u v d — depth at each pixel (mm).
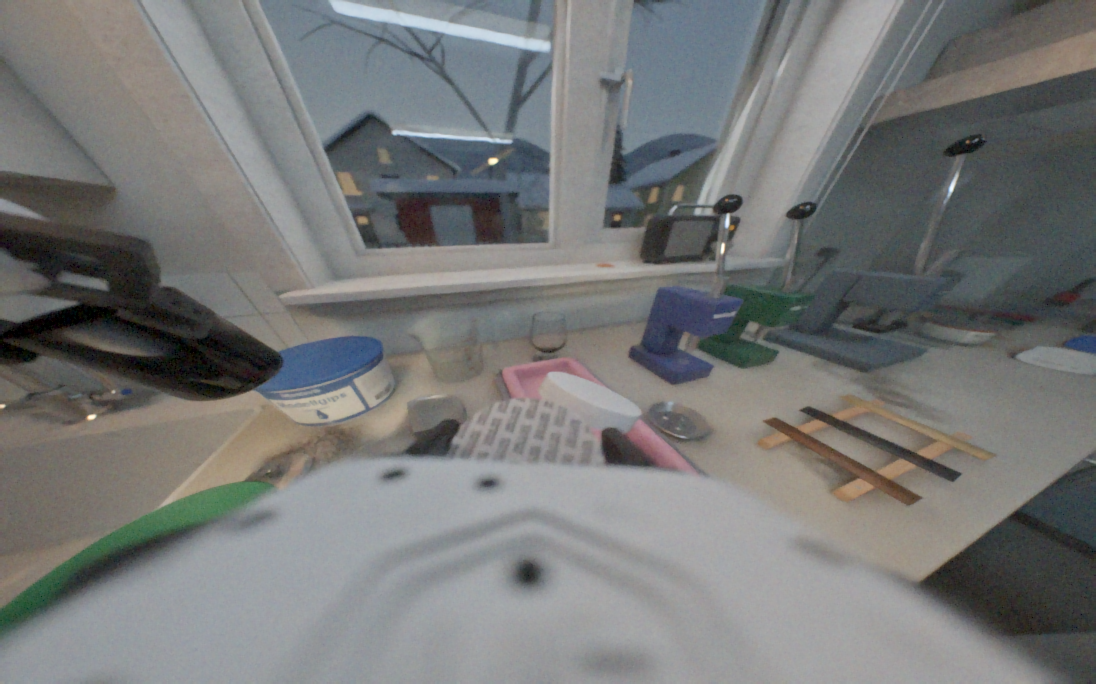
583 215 648
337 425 373
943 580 716
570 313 680
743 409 390
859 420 364
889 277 468
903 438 332
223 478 295
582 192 615
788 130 652
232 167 341
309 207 480
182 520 206
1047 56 415
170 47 283
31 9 248
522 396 368
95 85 282
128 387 428
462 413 371
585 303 675
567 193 605
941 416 369
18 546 446
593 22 450
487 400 423
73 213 329
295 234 441
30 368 403
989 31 511
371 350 398
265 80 381
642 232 744
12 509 411
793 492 267
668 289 440
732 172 719
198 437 442
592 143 560
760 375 479
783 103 635
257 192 370
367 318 524
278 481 282
